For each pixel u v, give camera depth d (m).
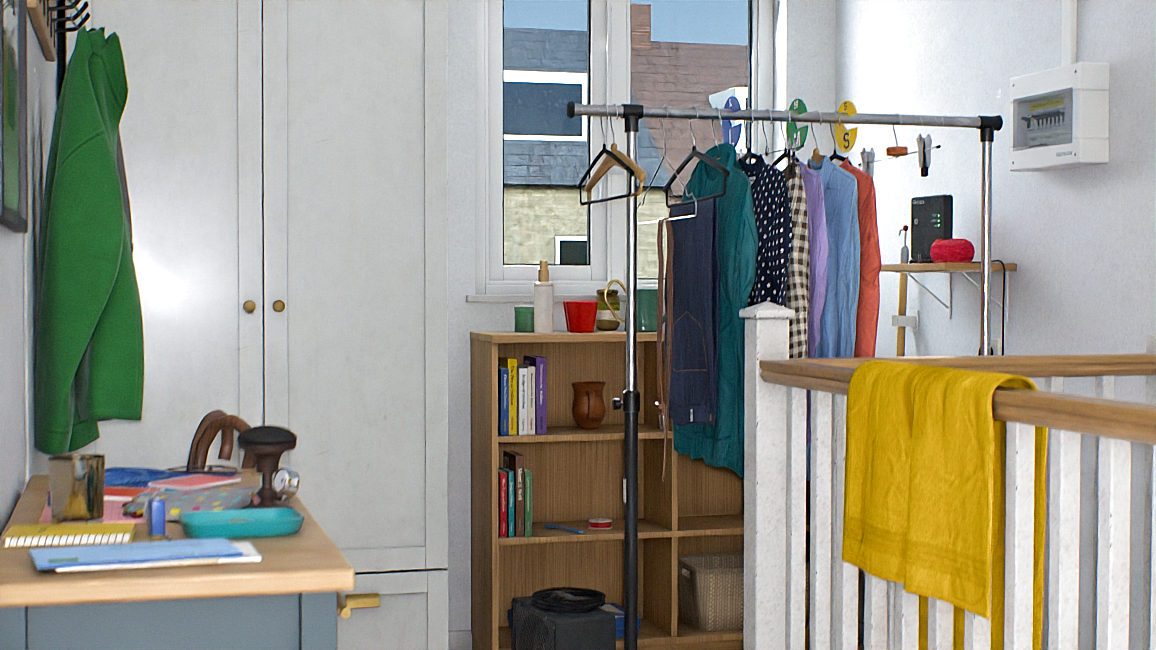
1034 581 2.361
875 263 3.407
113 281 2.926
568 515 4.878
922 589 2.487
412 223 4.184
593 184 3.604
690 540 4.987
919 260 4.266
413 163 4.180
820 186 3.381
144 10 3.987
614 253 5.027
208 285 4.047
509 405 4.579
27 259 2.783
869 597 2.747
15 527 1.962
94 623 1.705
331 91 4.118
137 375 2.964
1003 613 2.463
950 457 2.433
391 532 4.191
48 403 2.901
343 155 4.130
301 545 1.907
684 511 4.979
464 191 4.791
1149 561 3.492
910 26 4.612
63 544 1.899
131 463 4.008
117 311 2.949
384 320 4.171
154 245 4.009
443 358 4.208
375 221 4.157
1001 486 2.472
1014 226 4.078
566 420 4.868
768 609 3.203
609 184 5.017
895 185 4.712
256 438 2.079
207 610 1.737
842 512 2.850
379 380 4.171
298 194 4.102
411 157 4.178
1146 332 3.548
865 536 2.699
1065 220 3.854
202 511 2.037
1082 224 3.785
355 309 4.150
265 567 1.760
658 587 4.805
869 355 3.431
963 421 2.390
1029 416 2.229
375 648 4.187
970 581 2.378
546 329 4.596
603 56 5.016
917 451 2.495
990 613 2.320
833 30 5.099
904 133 4.654
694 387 3.477
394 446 4.187
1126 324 3.619
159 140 4.005
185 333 4.035
